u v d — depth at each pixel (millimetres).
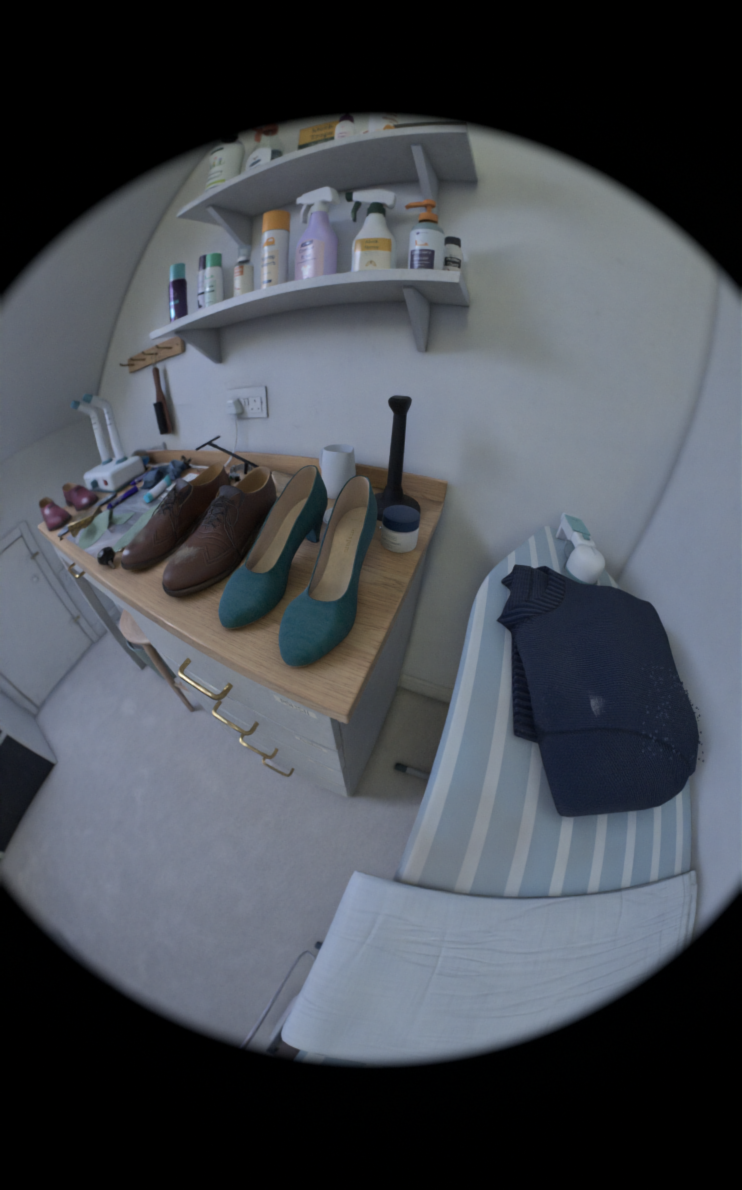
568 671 243
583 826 164
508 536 647
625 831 149
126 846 575
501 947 94
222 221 242
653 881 99
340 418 612
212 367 604
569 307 291
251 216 276
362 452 651
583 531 425
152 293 447
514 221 206
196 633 337
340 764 466
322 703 285
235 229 279
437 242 233
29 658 800
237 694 414
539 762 216
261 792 863
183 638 348
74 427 791
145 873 524
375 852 738
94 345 536
